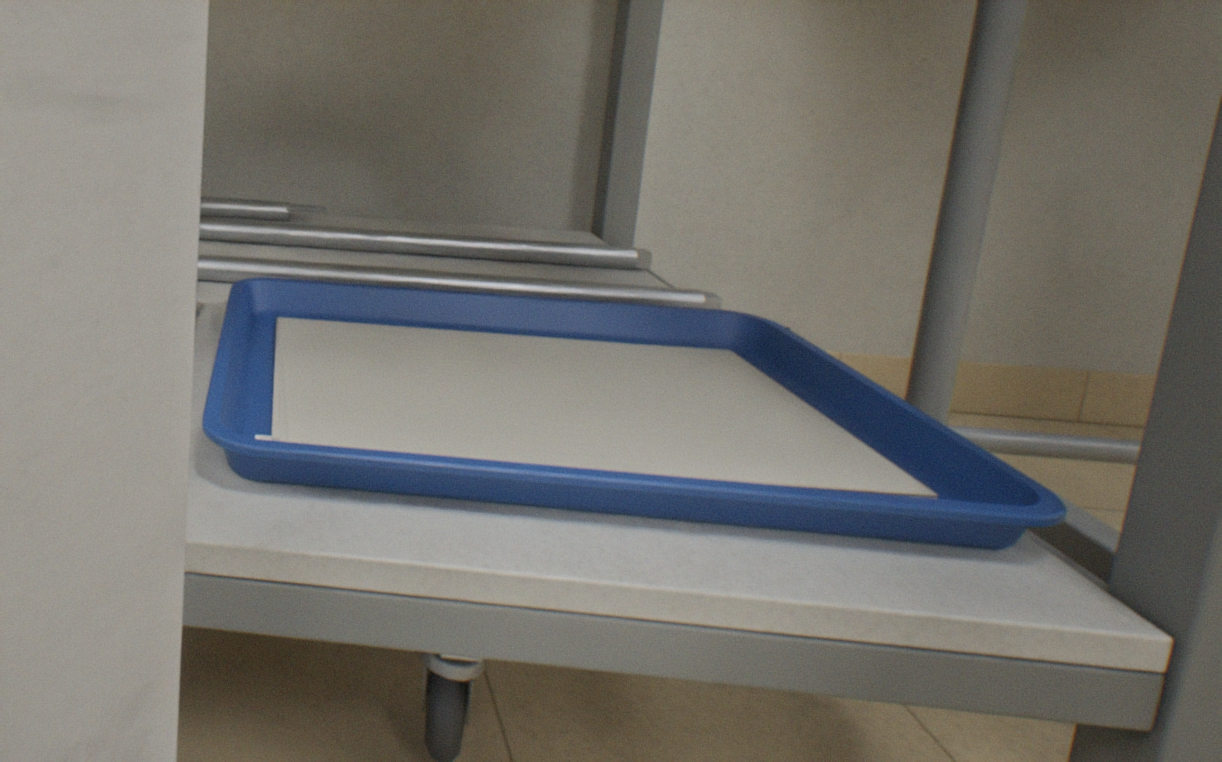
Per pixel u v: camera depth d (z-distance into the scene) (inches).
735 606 15.27
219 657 24.76
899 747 22.62
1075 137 41.40
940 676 15.09
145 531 8.01
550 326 27.69
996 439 30.16
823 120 42.43
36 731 7.21
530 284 30.58
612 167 40.92
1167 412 14.98
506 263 36.32
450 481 17.59
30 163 6.33
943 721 23.56
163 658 8.52
